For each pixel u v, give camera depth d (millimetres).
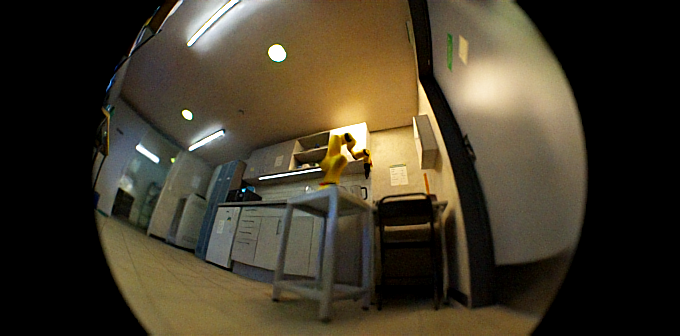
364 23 1292
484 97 689
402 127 2464
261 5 1104
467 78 819
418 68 1524
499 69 482
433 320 615
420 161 1683
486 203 846
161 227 2505
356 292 871
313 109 2324
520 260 463
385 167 2256
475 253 789
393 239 1795
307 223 1625
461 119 1089
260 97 2141
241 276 1583
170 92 1875
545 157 335
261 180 2792
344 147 2263
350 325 630
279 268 994
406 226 1809
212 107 2257
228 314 513
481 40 521
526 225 454
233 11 1102
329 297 709
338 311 855
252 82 1920
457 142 1149
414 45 1361
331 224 891
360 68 1739
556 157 279
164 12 608
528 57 79
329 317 670
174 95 1943
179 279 713
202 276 1029
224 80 1854
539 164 372
